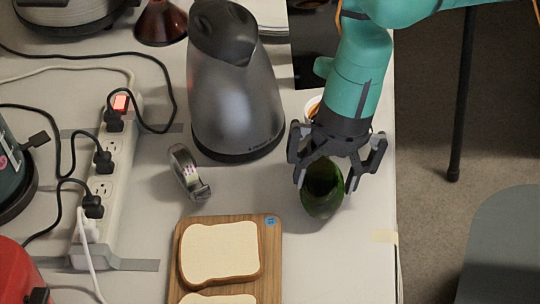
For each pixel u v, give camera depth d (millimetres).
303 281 1435
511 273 1946
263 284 1416
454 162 2459
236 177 1578
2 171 1523
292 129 1418
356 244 1470
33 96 1746
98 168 1554
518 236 2003
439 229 2410
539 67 2745
